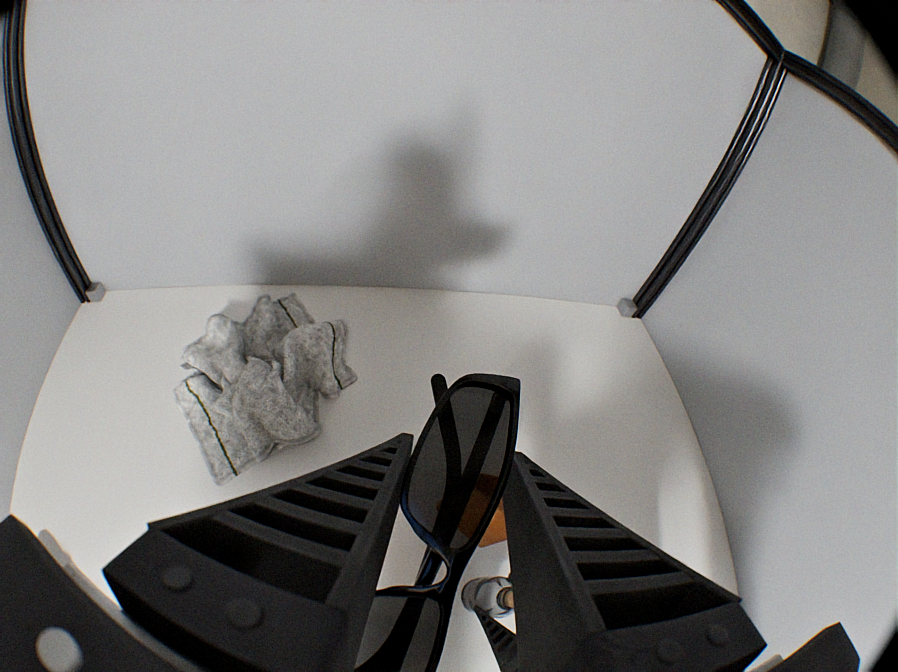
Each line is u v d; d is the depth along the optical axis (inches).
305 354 14.41
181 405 13.22
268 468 13.08
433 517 3.35
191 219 14.65
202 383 13.23
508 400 4.49
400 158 14.26
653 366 21.20
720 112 10.86
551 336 20.88
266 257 17.75
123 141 9.76
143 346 15.03
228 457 12.76
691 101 10.85
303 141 12.82
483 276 20.97
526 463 3.77
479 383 4.53
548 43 9.76
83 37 4.02
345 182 14.91
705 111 11.10
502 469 3.80
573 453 16.06
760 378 13.19
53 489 8.68
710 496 15.30
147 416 12.87
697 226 16.65
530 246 19.27
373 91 11.45
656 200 16.48
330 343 15.63
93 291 15.20
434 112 12.53
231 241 16.40
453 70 10.95
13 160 5.50
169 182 12.55
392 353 17.93
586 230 18.43
